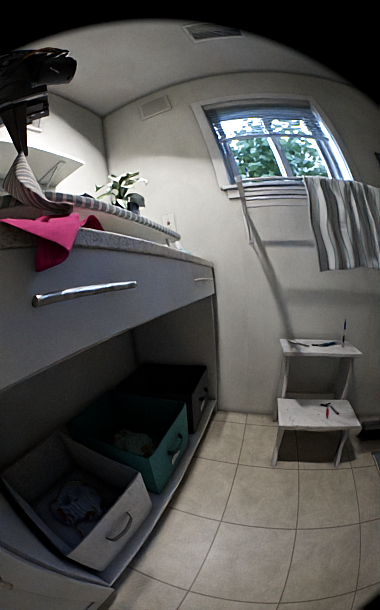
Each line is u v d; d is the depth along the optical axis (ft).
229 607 0.499
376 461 1.229
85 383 2.998
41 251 0.510
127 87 1.294
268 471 2.141
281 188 1.343
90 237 0.728
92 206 0.968
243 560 1.035
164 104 1.672
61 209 0.656
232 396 3.591
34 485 1.753
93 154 2.525
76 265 0.706
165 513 1.890
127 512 1.312
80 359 2.905
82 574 0.667
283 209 2.008
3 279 0.449
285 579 0.587
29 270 0.527
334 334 2.262
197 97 1.380
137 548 1.229
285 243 2.227
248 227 2.204
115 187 1.718
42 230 0.463
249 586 0.687
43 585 0.319
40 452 1.925
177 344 3.675
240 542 1.274
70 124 1.735
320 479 1.621
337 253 1.117
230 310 3.071
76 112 1.660
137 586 0.913
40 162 1.358
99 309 0.843
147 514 1.637
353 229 0.922
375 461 1.244
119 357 3.759
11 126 0.250
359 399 2.202
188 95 1.401
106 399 3.073
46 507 1.656
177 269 1.622
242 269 2.729
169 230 1.925
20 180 0.414
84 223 0.712
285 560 0.822
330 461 1.797
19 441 1.906
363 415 2.184
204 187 2.432
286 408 2.286
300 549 0.860
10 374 0.493
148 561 1.239
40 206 0.558
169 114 1.846
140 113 2.000
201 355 3.513
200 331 3.362
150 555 1.318
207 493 2.087
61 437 2.206
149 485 1.892
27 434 2.028
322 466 1.798
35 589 0.267
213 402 3.603
